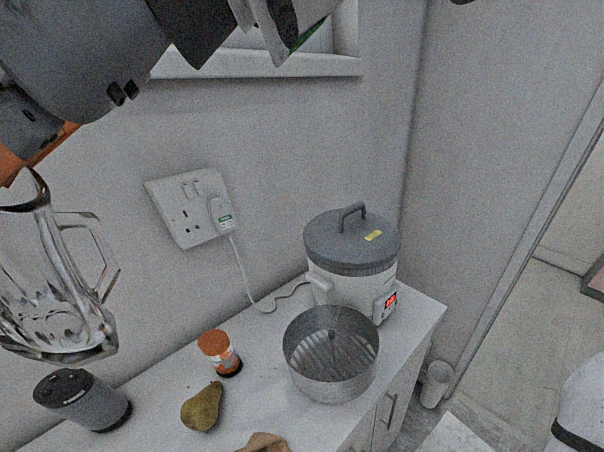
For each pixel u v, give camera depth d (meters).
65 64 0.072
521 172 0.767
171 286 0.488
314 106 0.558
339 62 0.538
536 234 0.826
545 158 0.717
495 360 1.899
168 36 0.088
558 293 2.517
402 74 0.731
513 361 1.907
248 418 0.460
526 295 2.452
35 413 0.409
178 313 0.522
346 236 0.493
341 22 0.570
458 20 0.668
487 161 0.803
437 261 1.118
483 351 1.947
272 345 0.569
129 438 0.422
